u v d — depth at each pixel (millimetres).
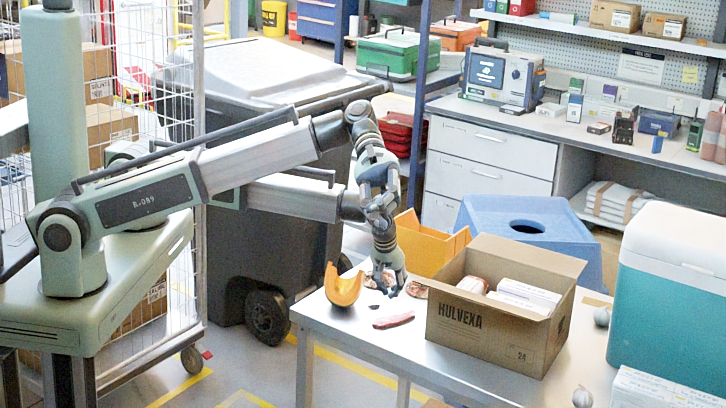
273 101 3183
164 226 1954
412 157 4279
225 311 3719
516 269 2089
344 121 1570
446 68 4827
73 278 1566
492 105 4211
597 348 2031
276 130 1590
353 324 2049
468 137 4100
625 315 1897
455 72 4775
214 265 3659
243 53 3680
